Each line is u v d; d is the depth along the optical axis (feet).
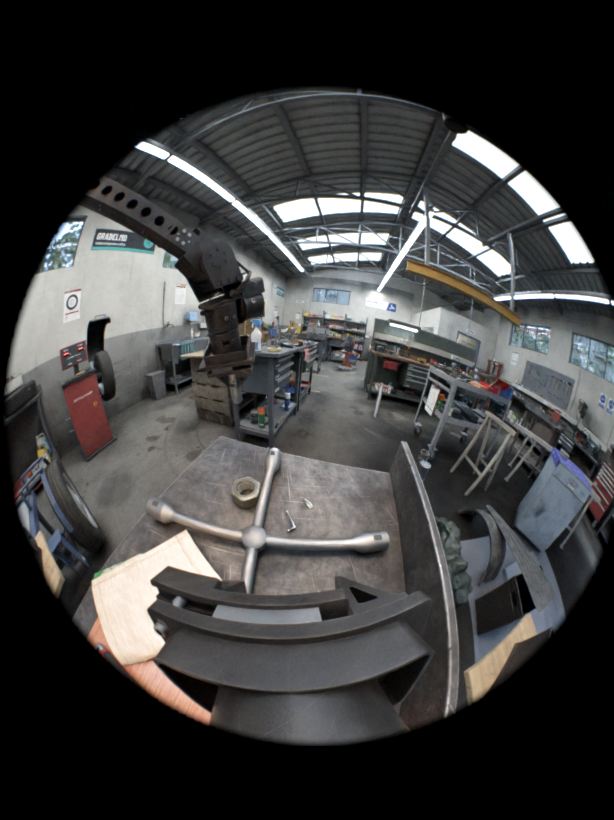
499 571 1.653
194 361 5.444
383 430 7.455
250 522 0.734
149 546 0.433
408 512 0.722
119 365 5.089
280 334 7.401
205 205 4.796
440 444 6.825
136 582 0.241
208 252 0.493
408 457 0.901
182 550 0.473
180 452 4.563
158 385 7.378
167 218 0.254
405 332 10.224
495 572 1.573
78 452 2.467
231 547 0.596
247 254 12.762
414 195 4.979
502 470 5.098
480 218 3.452
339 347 27.073
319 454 5.598
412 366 9.450
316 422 7.439
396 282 21.078
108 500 2.099
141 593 0.217
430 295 20.601
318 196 5.087
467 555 2.388
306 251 15.925
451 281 4.416
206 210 5.227
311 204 7.523
